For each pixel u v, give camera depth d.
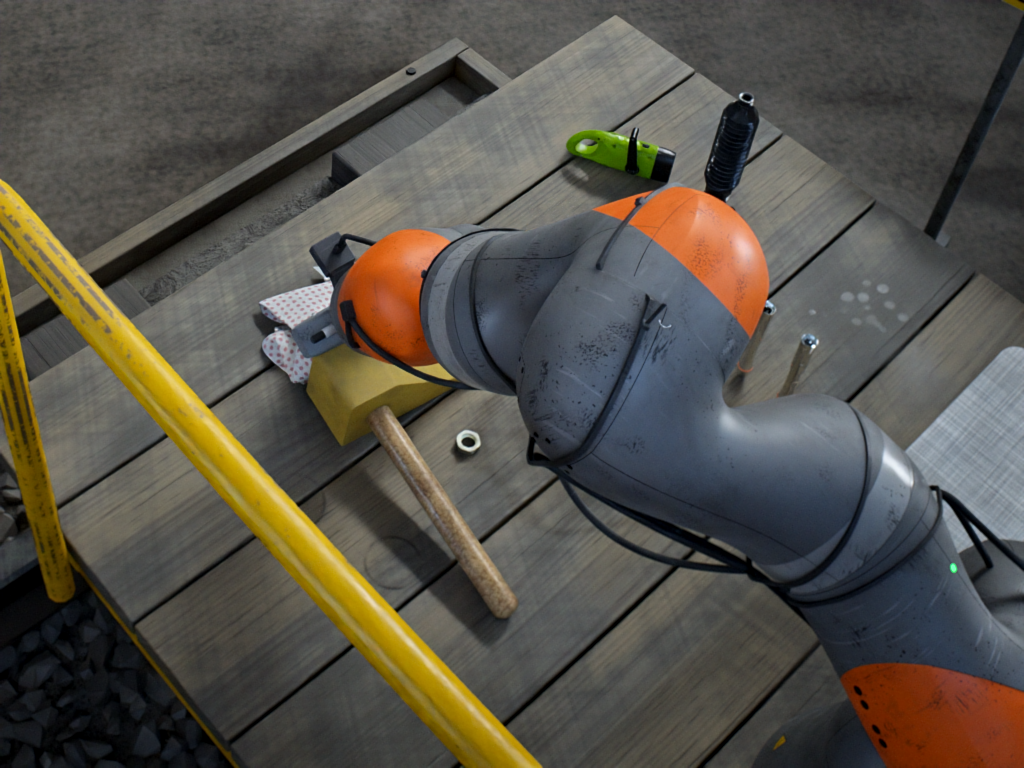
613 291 0.965
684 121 1.988
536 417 0.967
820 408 1.005
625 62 2.075
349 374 1.540
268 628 1.426
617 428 0.937
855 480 0.964
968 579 0.979
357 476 1.562
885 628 0.962
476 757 0.743
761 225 1.850
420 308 1.228
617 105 2.008
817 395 1.030
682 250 0.973
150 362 0.925
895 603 0.958
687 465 0.944
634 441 0.938
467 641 1.421
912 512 0.972
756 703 1.374
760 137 1.969
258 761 1.323
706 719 1.361
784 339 1.714
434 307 1.179
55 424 1.598
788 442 0.970
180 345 1.686
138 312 2.218
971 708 0.938
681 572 1.483
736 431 0.964
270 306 1.711
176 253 2.486
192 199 2.512
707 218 0.994
